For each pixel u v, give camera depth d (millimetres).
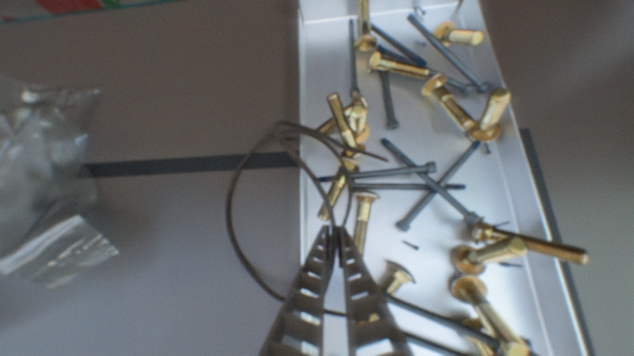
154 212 207
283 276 181
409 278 150
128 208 211
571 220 170
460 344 156
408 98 210
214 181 209
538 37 214
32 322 192
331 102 167
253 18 259
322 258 109
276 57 240
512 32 218
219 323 176
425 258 172
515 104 199
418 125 202
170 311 182
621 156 178
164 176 216
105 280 195
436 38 193
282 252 186
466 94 199
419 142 197
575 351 134
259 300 178
